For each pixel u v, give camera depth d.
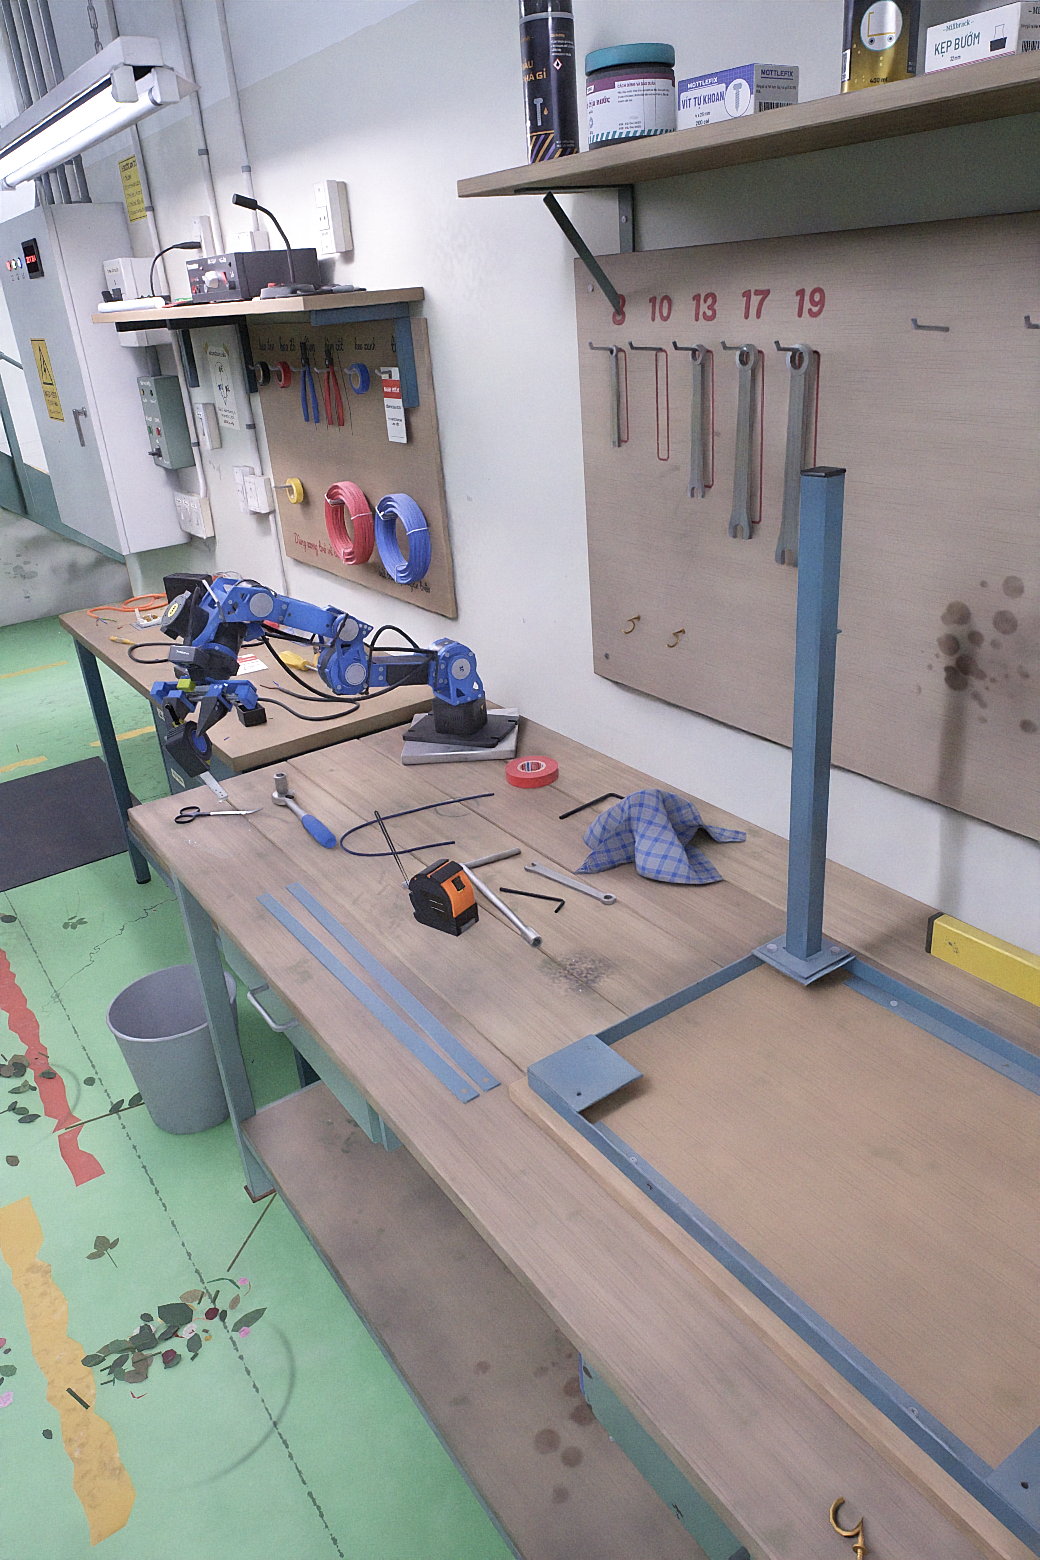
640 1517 1.338
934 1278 0.844
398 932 1.391
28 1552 1.550
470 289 1.786
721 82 1.069
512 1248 0.923
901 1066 1.065
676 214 1.369
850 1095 1.034
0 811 3.894
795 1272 0.859
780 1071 1.072
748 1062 1.088
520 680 2.024
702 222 1.337
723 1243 0.863
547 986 1.261
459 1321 1.611
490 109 1.608
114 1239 2.062
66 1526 1.579
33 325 3.420
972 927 1.219
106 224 3.037
